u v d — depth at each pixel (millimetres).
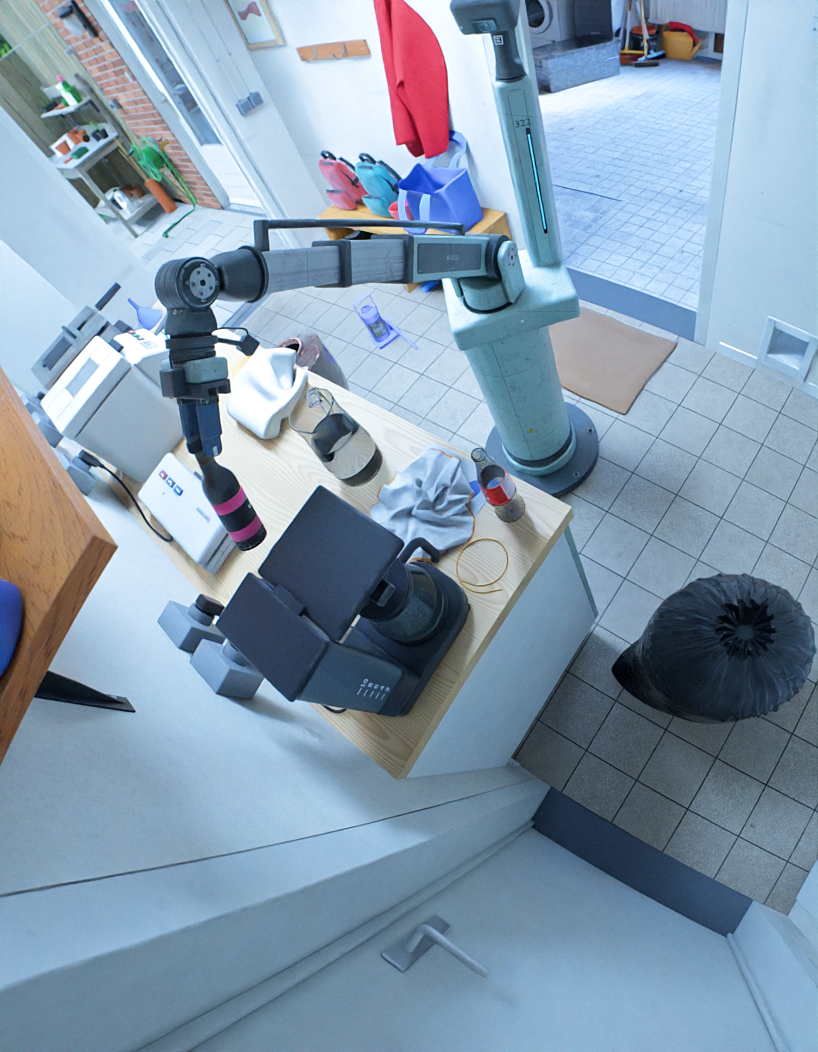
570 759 1639
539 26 3556
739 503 1941
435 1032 439
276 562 577
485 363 1354
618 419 2085
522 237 2122
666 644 1266
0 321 859
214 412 519
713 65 3623
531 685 1316
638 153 2898
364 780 691
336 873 415
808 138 1147
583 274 2417
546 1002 625
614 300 2338
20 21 1586
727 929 1433
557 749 1651
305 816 476
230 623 537
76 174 2460
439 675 846
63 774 243
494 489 815
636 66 3574
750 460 2006
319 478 991
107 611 507
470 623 877
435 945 619
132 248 3083
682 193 2693
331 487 982
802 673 1235
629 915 1214
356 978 451
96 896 189
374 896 535
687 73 3525
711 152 2900
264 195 2167
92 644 416
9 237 1120
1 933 126
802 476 1978
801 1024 779
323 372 1842
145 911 210
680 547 1885
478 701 995
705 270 1819
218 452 545
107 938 172
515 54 715
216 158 2574
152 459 987
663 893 1482
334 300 2460
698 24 3379
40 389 1064
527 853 1280
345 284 669
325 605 556
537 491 961
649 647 1305
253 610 542
